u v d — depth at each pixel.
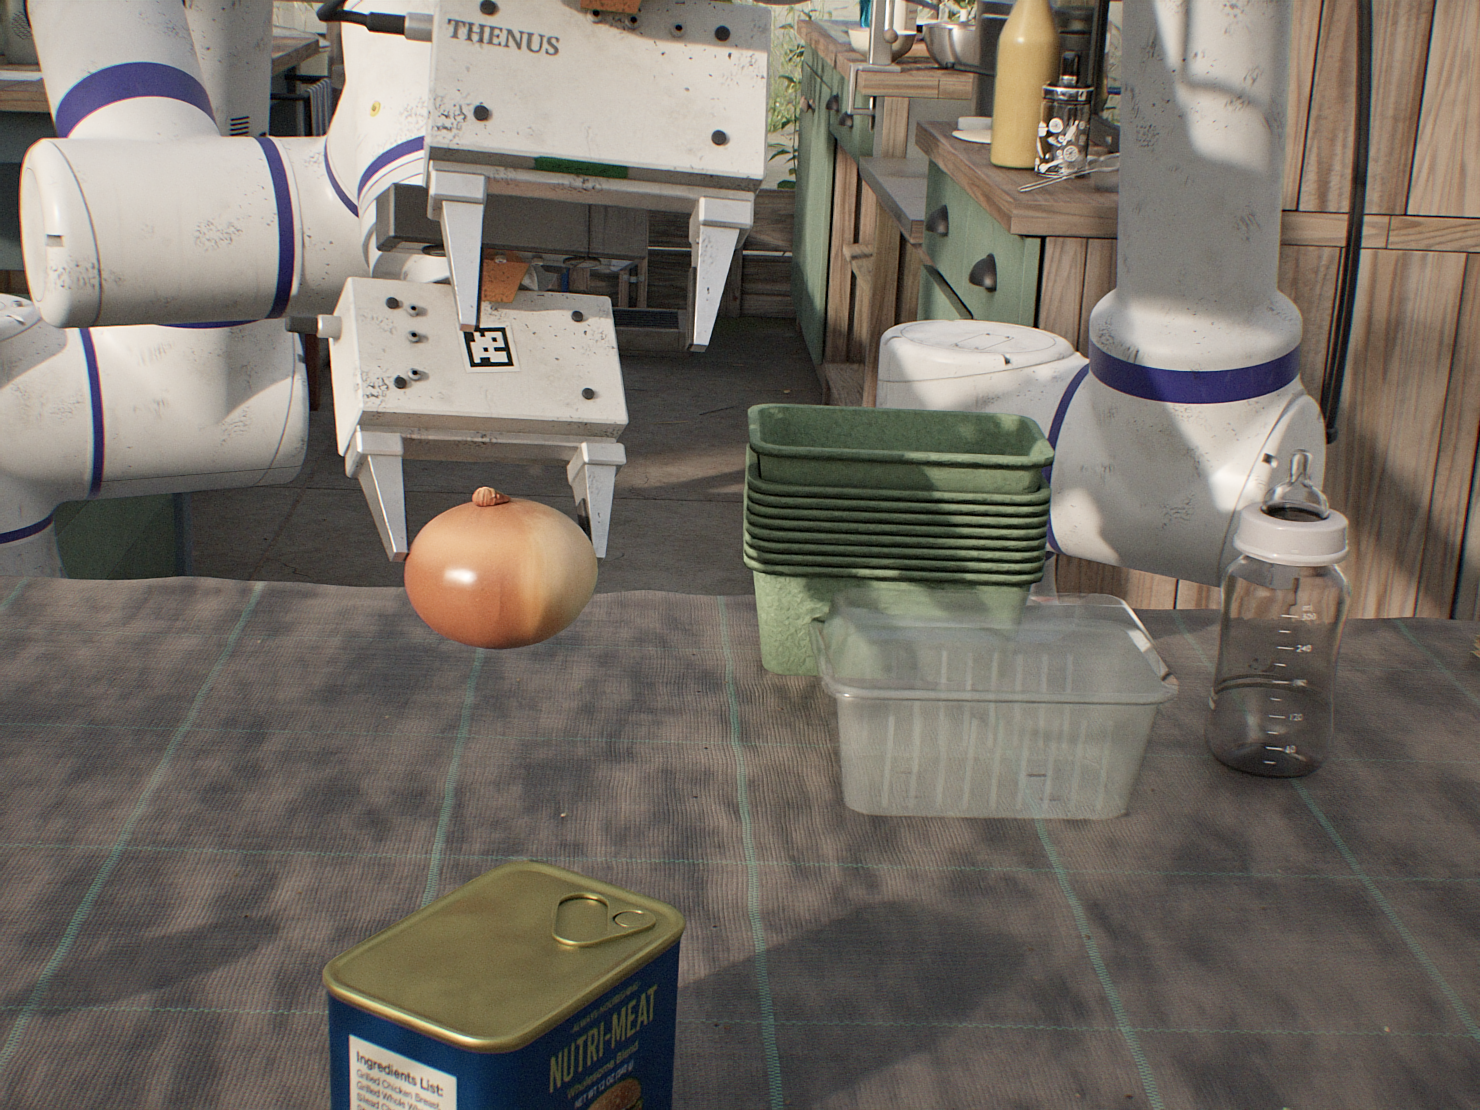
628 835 1.063
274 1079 0.834
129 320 1.134
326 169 1.144
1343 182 2.530
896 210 3.657
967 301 2.967
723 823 1.082
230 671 1.258
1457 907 1.027
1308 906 1.021
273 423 1.728
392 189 0.958
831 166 5.235
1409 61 2.490
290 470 1.769
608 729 1.196
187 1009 0.881
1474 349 2.602
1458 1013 0.926
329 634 1.324
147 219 1.102
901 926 0.982
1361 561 2.673
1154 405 1.560
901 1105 0.836
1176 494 1.584
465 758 1.146
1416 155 2.524
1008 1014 0.908
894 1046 0.878
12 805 1.066
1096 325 1.592
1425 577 2.688
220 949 0.932
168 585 1.392
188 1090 0.823
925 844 1.068
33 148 1.119
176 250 1.111
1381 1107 0.850
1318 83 2.494
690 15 0.843
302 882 0.998
